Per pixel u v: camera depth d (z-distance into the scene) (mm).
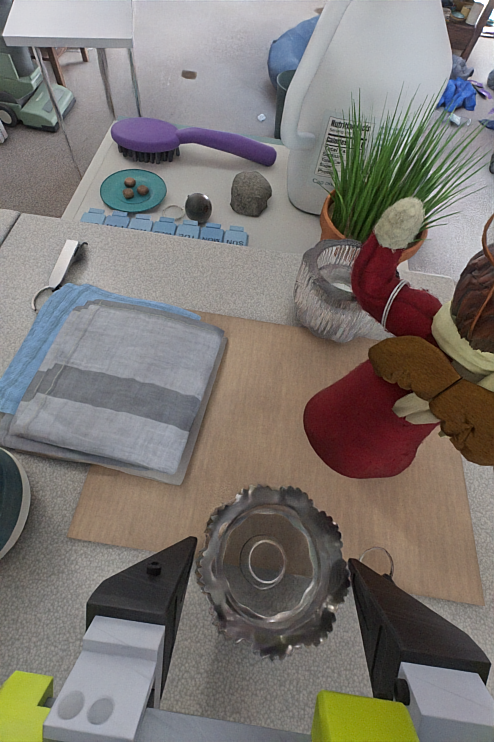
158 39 2472
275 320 280
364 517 212
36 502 207
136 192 481
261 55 2469
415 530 210
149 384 222
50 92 1241
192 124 2016
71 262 281
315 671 180
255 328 270
